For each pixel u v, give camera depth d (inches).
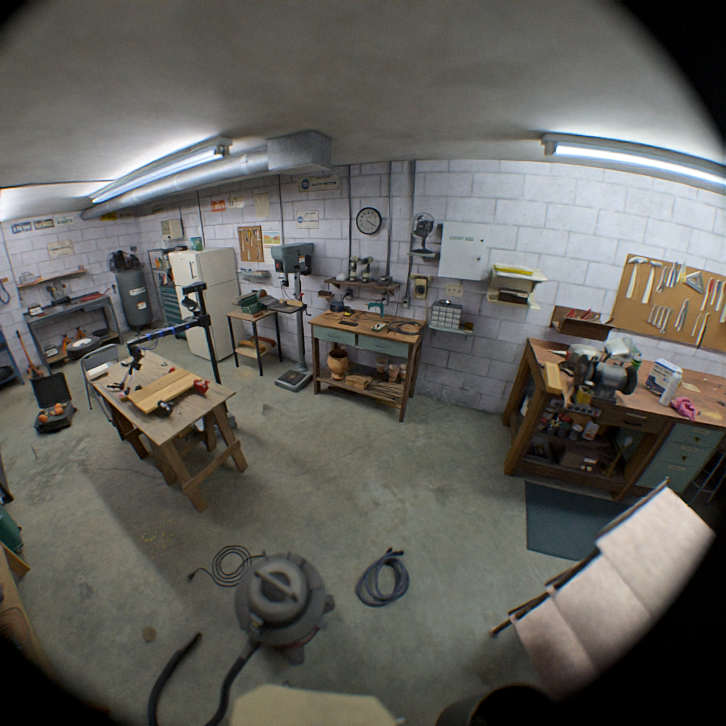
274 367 137.87
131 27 16.00
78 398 108.72
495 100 33.28
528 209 70.65
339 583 49.20
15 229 110.51
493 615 38.74
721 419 33.46
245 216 126.83
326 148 60.04
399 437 90.96
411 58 25.47
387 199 91.80
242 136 55.25
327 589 48.05
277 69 28.48
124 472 74.28
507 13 14.95
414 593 45.96
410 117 45.11
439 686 28.64
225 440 74.45
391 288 94.02
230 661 33.85
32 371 117.65
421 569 50.69
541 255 73.18
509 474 71.31
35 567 40.99
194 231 150.06
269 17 18.48
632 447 57.34
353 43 23.21
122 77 23.87
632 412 45.20
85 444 83.16
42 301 132.09
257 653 35.76
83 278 152.58
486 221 78.36
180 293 134.58
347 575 50.80
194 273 122.24
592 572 25.47
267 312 127.69
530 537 52.64
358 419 100.56
